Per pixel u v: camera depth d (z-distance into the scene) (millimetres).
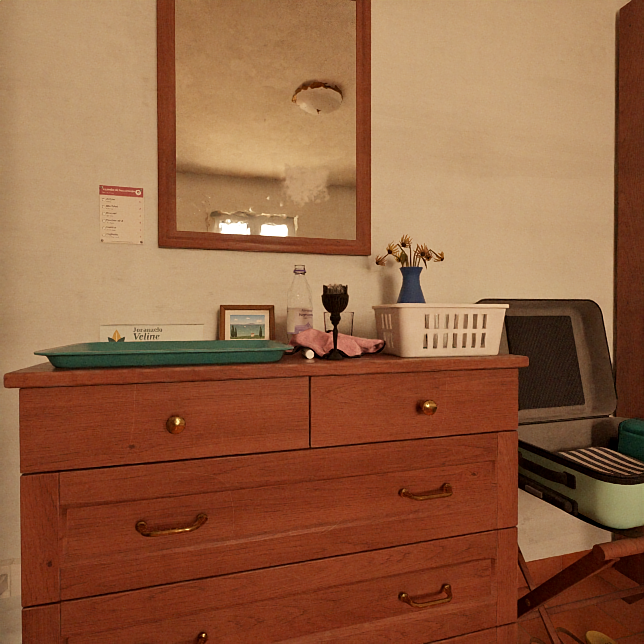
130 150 1086
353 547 787
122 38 1077
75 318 1056
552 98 1451
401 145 1296
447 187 1342
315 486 773
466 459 852
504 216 1403
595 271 1513
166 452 693
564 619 1280
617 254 1516
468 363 833
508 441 879
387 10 1277
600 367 1396
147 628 696
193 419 704
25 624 640
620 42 1501
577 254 1490
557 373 1407
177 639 709
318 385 763
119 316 1084
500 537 876
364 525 792
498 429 871
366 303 1271
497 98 1389
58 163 1041
